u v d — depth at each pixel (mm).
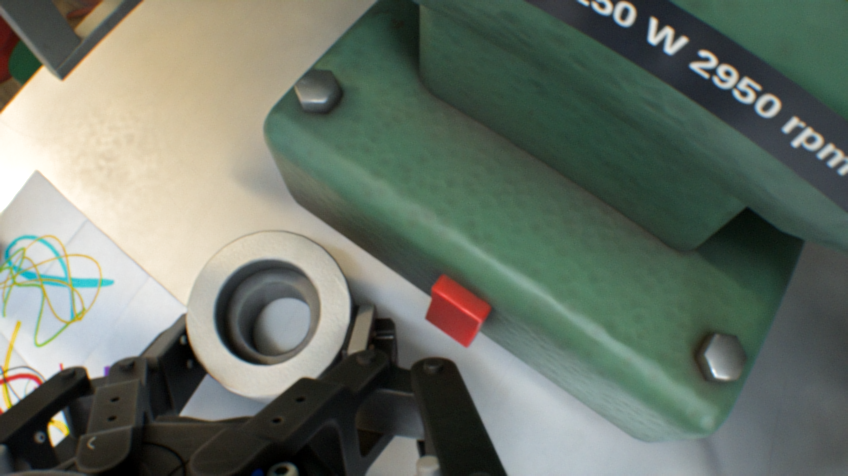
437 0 103
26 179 233
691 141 89
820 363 207
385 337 178
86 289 216
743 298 153
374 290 217
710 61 69
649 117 92
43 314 212
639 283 155
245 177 231
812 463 194
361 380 143
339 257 221
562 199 162
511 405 204
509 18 91
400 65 177
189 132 238
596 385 166
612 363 151
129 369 153
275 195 229
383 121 170
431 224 161
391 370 157
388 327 184
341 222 197
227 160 234
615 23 74
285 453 112
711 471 195
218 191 229
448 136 169
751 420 200
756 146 77
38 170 234
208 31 256
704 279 155
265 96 243
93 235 223
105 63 252
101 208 228
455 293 169
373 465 197
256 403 203
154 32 257
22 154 237
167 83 247
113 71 250
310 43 252
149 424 128
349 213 181
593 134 138
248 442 107
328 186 173
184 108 242
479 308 167
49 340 209
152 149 236
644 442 199
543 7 81
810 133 66
